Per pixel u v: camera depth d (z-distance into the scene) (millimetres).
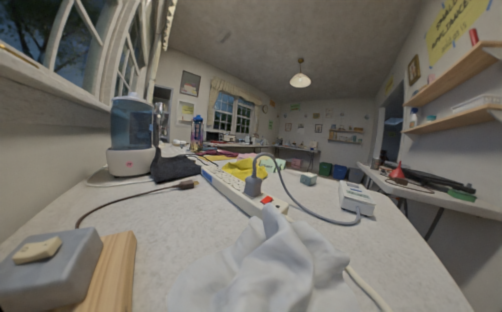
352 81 1862
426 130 460
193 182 245
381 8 438
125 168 204
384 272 59
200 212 167
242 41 1400
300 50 1444
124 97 184
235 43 1447
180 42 1316
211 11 860
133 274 51
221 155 727
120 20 210
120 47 266
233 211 184
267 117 3877
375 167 653
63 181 95
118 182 185
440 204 170
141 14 314
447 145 300
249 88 3011
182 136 1973
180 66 1622
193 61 1763
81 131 155
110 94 293
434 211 321
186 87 1805
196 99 2025
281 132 4532
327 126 3237
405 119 836
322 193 278
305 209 193
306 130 3771
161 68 1403
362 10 549
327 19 803
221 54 1727
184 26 1025
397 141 4261
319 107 3365
